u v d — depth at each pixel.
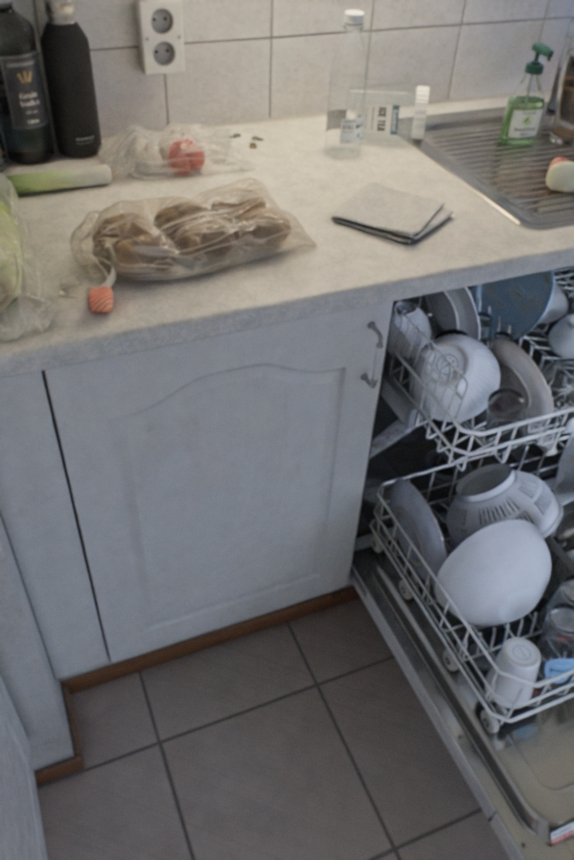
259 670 1.550
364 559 1.509
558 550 1.291
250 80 1.386
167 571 1.264
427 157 1.337
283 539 1.335
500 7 1.486
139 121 1.356
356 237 1.099
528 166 1.350
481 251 1.082
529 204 1.229
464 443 1.786
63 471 1.036
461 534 1.353
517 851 1.112
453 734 1.240
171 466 1.106
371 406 1.195
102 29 1.236
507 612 1.214
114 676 1.514
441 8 1.440
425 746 1.442
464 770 1.222
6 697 1.112
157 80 1.322
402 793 1.373
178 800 1.349
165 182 1.218
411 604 1.396
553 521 1.318
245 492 1.210
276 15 1.329
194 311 0.933
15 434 0.964
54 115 1.239
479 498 1.333
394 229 1.088
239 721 1.465
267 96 1.418
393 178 1.266
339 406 1.169
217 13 1.289
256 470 1.186
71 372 0.931
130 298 0.950
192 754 1.413
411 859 1.291
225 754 1.415
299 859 1.284
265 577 1.390
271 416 1.120
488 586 1.190
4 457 0.981
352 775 1.395
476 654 1.265
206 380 1.030
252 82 1.390
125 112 1.336
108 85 1.296
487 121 1.507
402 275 1.021
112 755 1.405
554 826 1.117
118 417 1.007
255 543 1.310
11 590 1.012
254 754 1.417
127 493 1.112
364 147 1.366
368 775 1.396
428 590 1.307
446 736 1.257
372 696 1.516
